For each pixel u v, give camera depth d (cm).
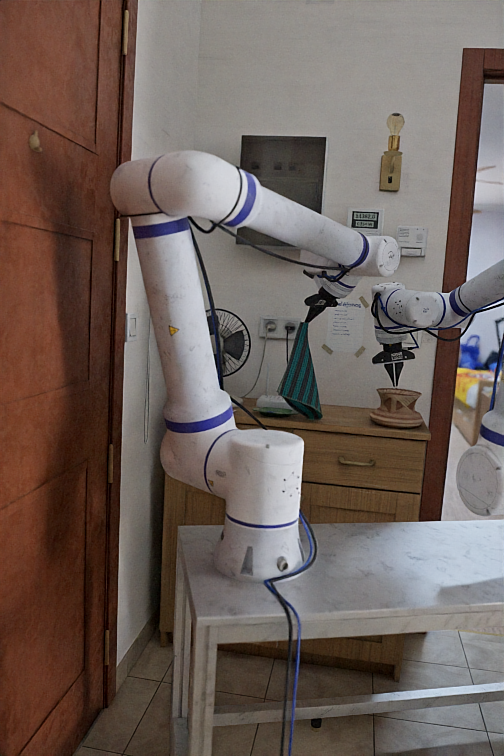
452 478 450.7
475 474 139.1
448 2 204.7
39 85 118.6
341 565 137.5
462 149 209.3
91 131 142.7
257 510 126.7
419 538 156.0
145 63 171.4
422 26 207.1
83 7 132.9
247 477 126.6
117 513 177.2
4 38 105.7
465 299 169.5
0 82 106.0
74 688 157.6
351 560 140.5
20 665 129.8
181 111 207.2
